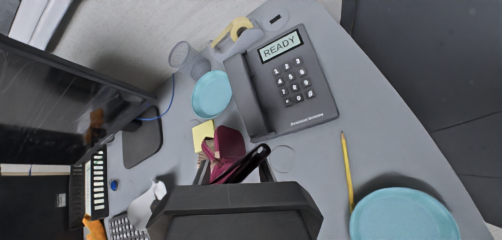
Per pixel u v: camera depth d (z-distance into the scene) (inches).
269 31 16.71
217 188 4.33
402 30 17.37
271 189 4.34
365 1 20.92
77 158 20.23
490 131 12.11
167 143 20.42
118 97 13.72
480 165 14.37
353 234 9.75
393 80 23.71
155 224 3.65
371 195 9.74
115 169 25.17
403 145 10.01
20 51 7.73
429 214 8.58
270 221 3.51
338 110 12.27
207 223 3.43
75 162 20.97
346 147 11.38
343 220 10.70
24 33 15.96
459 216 7.99
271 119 13.28
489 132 12.24
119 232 20.67
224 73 17.25
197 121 18.77
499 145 11.65
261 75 13.31
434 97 17.31
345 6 22.71
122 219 20.47
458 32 11.47
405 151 9.90
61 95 11.31
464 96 13.48
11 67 8.15
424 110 19.92
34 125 12.67
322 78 11.62
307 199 4.13
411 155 9.71
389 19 18.46
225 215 3.64
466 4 9.85
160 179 19.73
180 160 18.78
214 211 3.67
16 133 12.54
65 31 14.28
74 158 19.96
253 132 12.64
